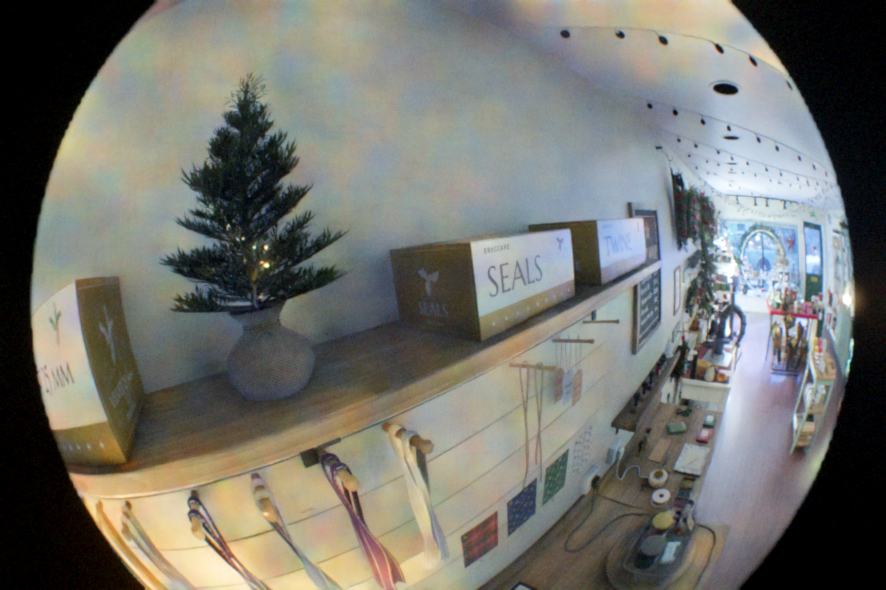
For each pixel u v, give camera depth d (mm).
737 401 2369
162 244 275
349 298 445
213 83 276
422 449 382
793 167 1075
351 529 432
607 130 974
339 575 412
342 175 423
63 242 139
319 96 382
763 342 3268
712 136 1276
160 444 163
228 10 238
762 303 4339
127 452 130
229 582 270
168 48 192
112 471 100
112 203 210
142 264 258
